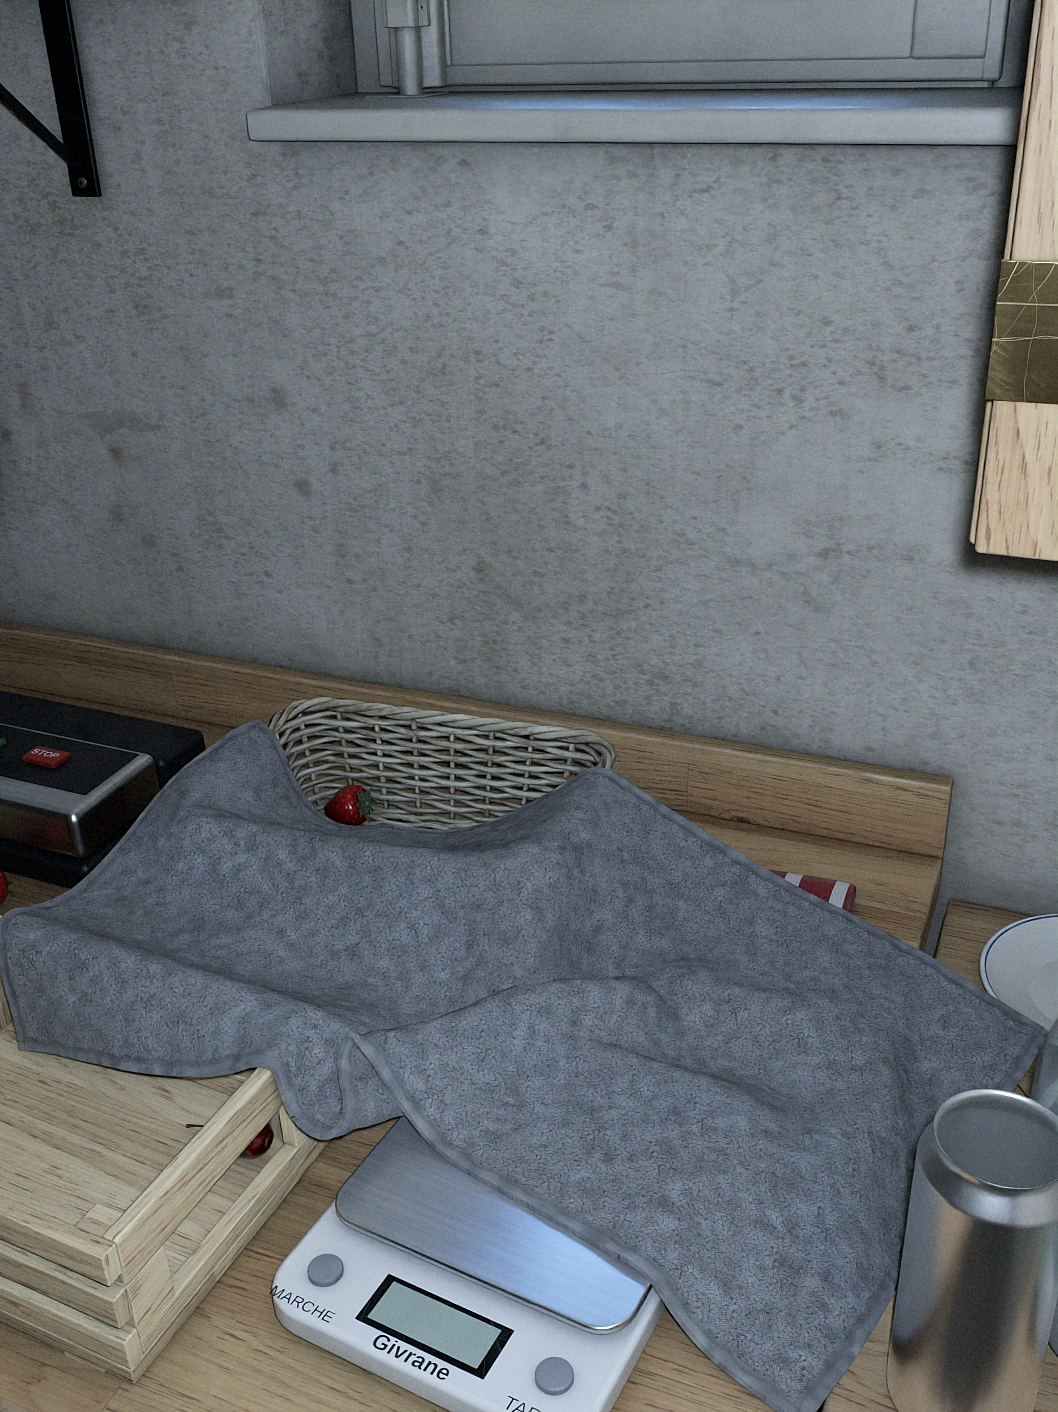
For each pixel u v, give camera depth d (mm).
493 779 1091
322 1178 730
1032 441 509
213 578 1140
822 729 983
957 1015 841
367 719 1020
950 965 930
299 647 1137
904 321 837
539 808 909
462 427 987
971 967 928
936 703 940
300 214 962
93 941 773
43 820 941
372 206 938
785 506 919
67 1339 631
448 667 1087
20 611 1246
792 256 846
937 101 785
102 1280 591
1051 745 921
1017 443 511
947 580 899
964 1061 817
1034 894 976
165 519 1132
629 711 1040
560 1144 700
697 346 894
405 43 960
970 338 827
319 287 982
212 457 1085
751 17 892
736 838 1005
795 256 845
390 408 1003
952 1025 836
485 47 966
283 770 979
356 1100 692
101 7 951
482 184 902
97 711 1082
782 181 828
